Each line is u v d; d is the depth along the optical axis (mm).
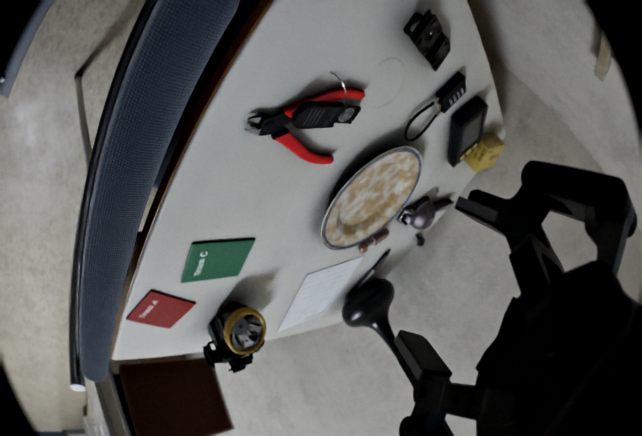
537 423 66
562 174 89
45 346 1254
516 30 472
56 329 1244
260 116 270
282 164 339
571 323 69
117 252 162
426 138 464
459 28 320
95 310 183
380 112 363
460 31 325
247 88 249
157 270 339
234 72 231
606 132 382
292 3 211
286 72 258
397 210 544
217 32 115
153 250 314
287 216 410
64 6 475
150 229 298
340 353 969
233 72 231
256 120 270
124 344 402
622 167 381
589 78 332
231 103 251
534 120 639
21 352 1125
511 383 85
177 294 394
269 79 254
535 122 638
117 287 182
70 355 258
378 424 849
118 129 122
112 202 141
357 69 297
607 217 67
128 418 693
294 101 286
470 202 145
